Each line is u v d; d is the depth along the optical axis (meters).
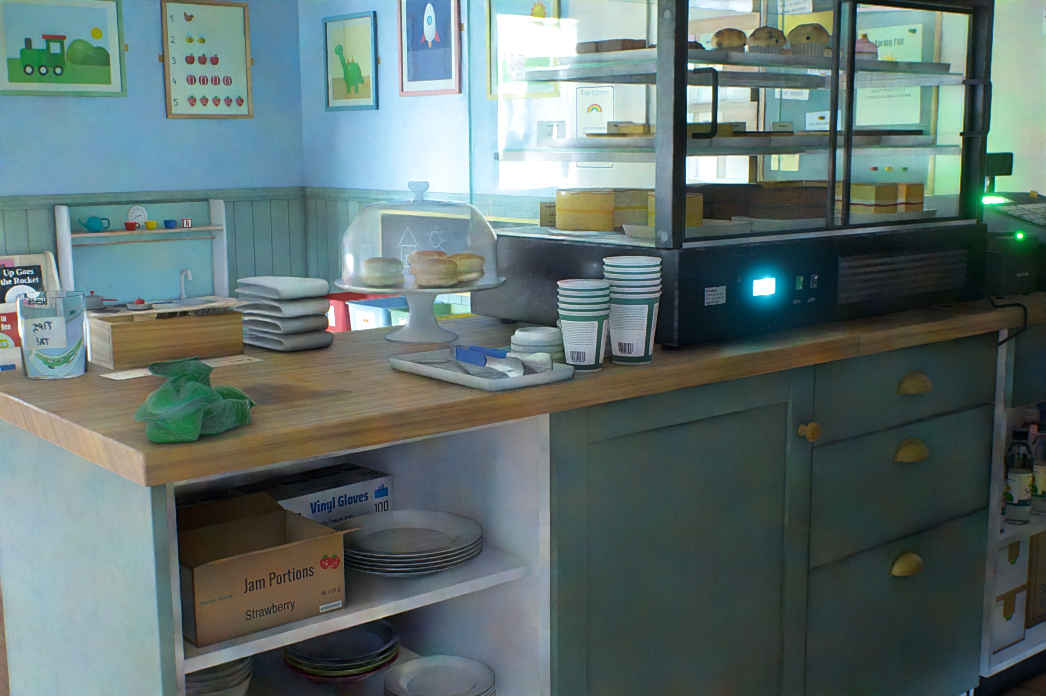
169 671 1.532
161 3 5.632
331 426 1.595
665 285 2.053
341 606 1.742
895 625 2.524
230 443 1.509
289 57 6.079
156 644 1.525
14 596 1.922
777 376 2.192
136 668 1.582
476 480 2.015
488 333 2.312
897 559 2.494
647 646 2.080
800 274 2.228
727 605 2.197
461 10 5.137
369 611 1.745
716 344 2.172
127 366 1.983
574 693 1.975
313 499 2.059
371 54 5.621
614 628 2.025
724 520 2.163
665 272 2.049
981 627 2.737
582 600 1.961
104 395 1.772
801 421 2.250
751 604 2.239
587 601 1.979
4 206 5.321
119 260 5.645
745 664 2.249
